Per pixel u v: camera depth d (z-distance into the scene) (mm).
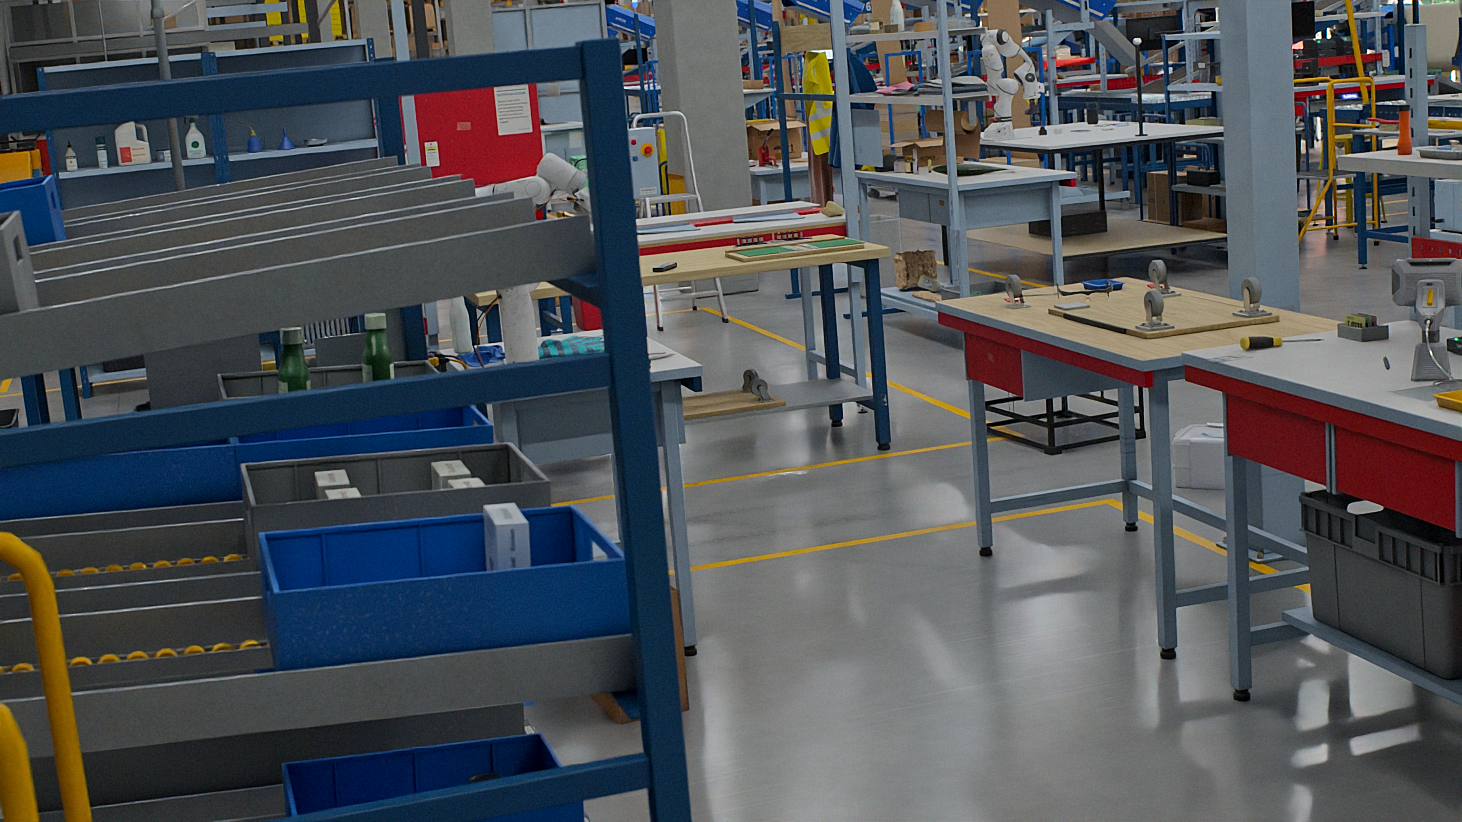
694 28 12866
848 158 8670
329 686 2115
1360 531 4559
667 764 2126
